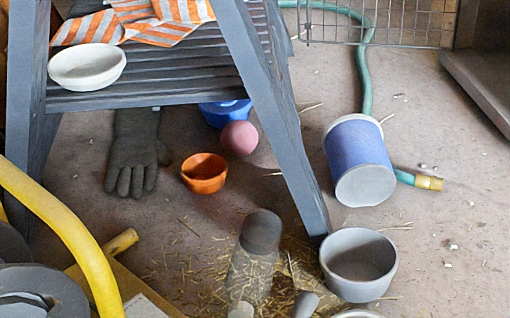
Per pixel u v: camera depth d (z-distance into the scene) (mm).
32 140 835
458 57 1358
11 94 765
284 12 1700
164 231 1025
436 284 913
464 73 1302
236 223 1034
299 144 932
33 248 1005
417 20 1628
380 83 1378
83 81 892
